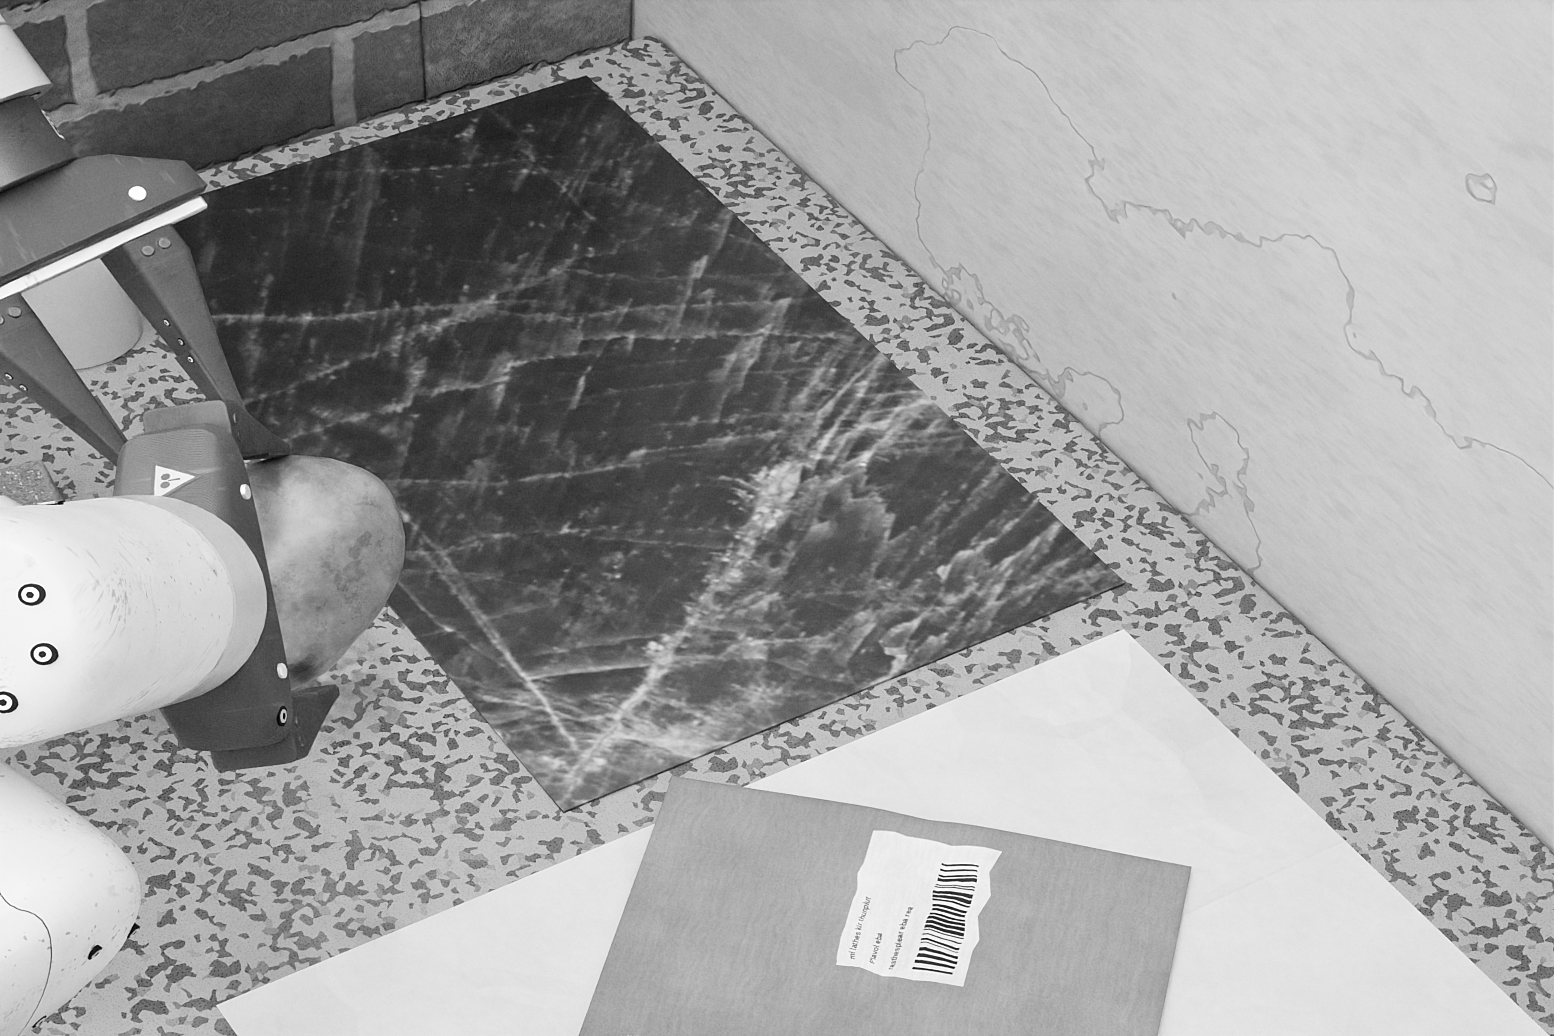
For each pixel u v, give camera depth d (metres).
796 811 1.259
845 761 1.286
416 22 1.566
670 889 1.230
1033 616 1.347
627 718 1.295
